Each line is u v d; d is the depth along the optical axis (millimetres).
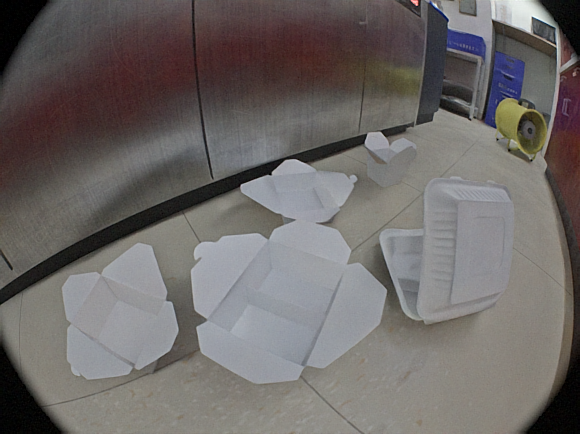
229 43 387
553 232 454
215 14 330
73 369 141
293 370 211
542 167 1039
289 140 630
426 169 774
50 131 226
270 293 374
